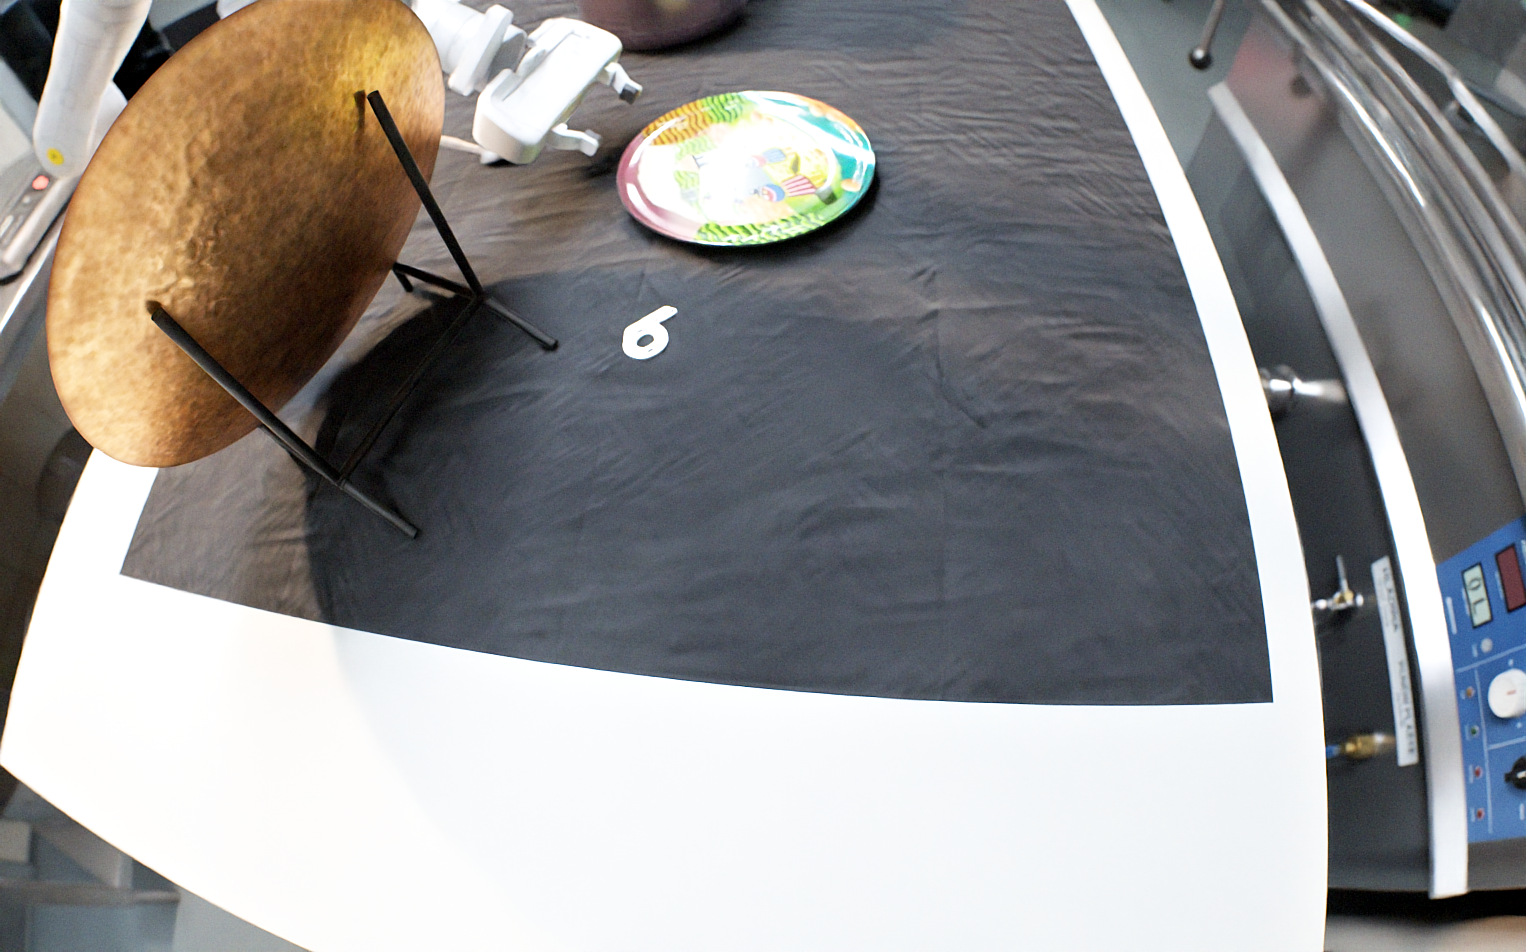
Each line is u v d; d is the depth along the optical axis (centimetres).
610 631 47.3
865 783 41.9
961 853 39.4
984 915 37.5
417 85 42.7
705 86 75.5
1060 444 51.3
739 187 64.6
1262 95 87.0
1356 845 61.7
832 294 59.0
